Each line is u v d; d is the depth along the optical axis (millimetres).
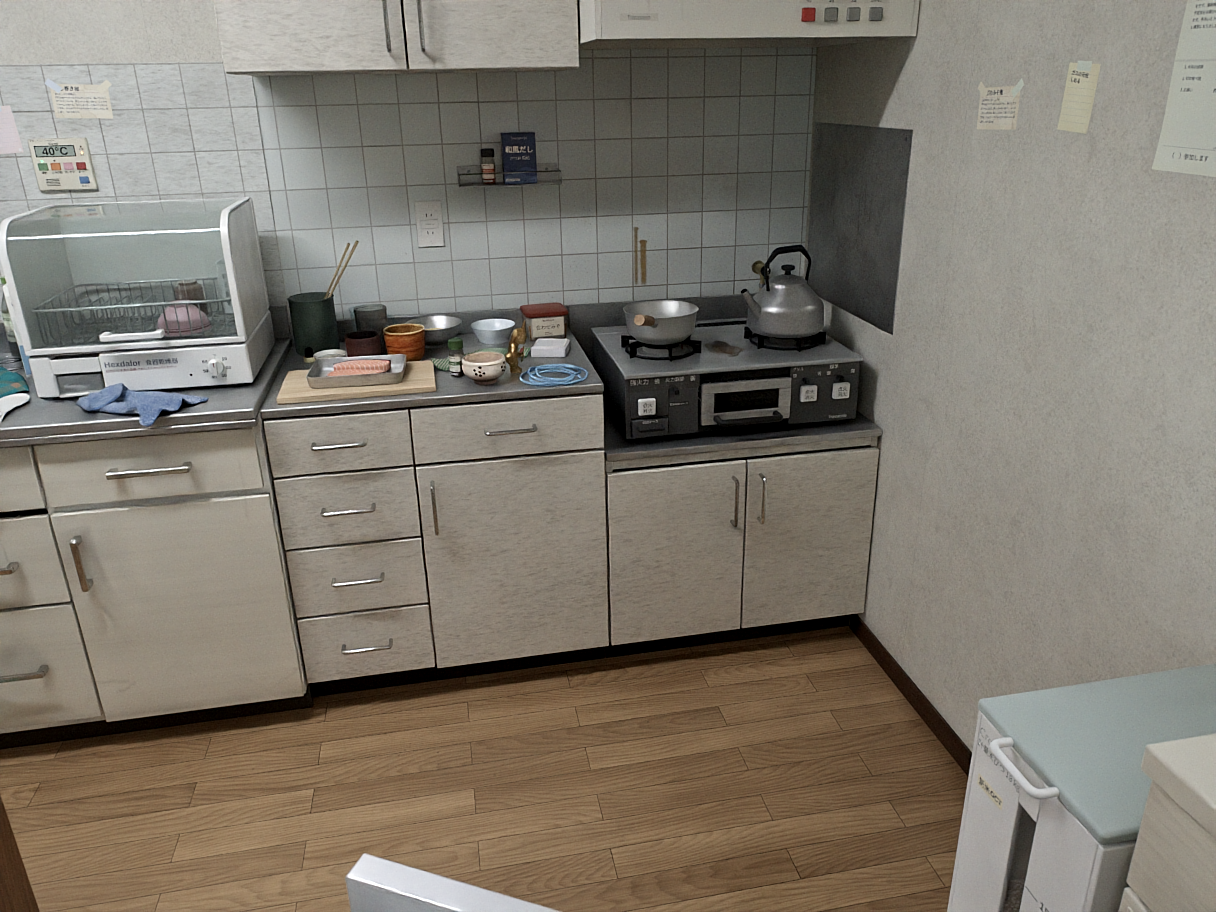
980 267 1778
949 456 1949
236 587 2015
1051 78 1530
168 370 1956
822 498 2272
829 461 2238
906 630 2210
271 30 1846
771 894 1700
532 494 2111
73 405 1907
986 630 1868
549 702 2242
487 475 2071
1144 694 1087
